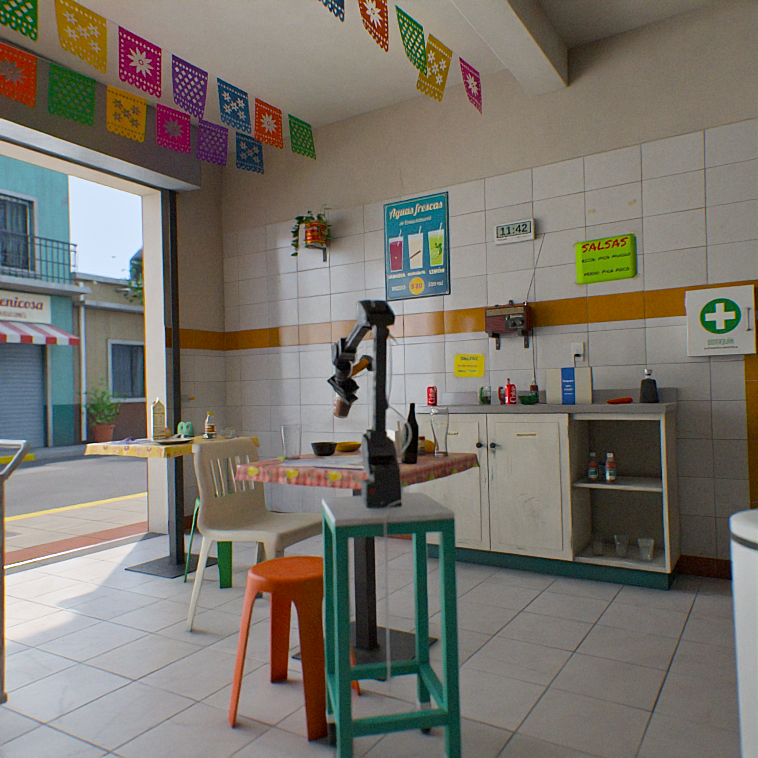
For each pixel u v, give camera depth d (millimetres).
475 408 3590
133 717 2035
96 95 3970
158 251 4747
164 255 4740
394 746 1825
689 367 3395
